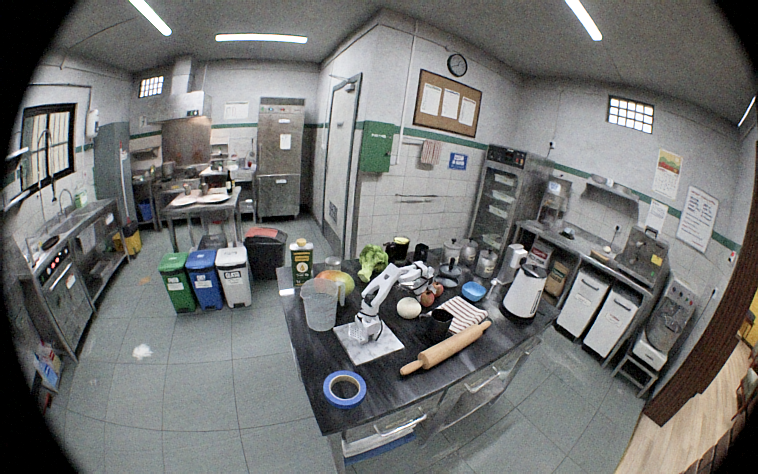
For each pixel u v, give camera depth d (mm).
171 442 618
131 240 1867
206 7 1068
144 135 2409
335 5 1545
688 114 925
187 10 973
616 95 1665
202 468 587
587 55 1407
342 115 2505
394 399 568
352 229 2410
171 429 693
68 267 645
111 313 1148
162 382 941
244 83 3070
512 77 2585
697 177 1007
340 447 578
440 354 683
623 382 1339
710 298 718
